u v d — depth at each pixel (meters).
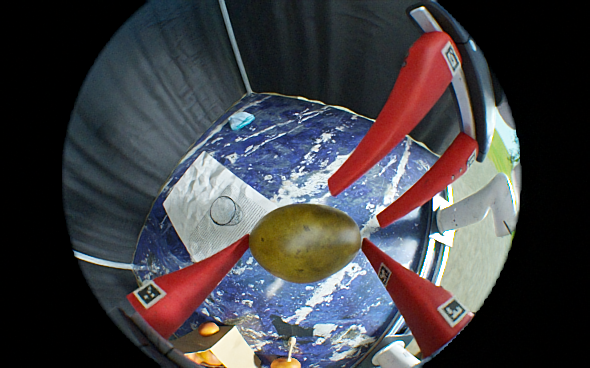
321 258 0.071
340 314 0.231
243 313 0.249
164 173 0.486
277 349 0.174
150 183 0.425
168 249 0.347
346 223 0.084
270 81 0.655
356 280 0.278
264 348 0.175
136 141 0.293
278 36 0.371
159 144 0.414
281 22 0.302
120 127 0.196
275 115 0.610
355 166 0.054
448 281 0.455
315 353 0.156
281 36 0.370
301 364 0.127
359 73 0.398
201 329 0.150
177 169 0.528
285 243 0.075
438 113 0.290
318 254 0.071
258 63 0.556
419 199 0.063
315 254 0.071
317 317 0.236
